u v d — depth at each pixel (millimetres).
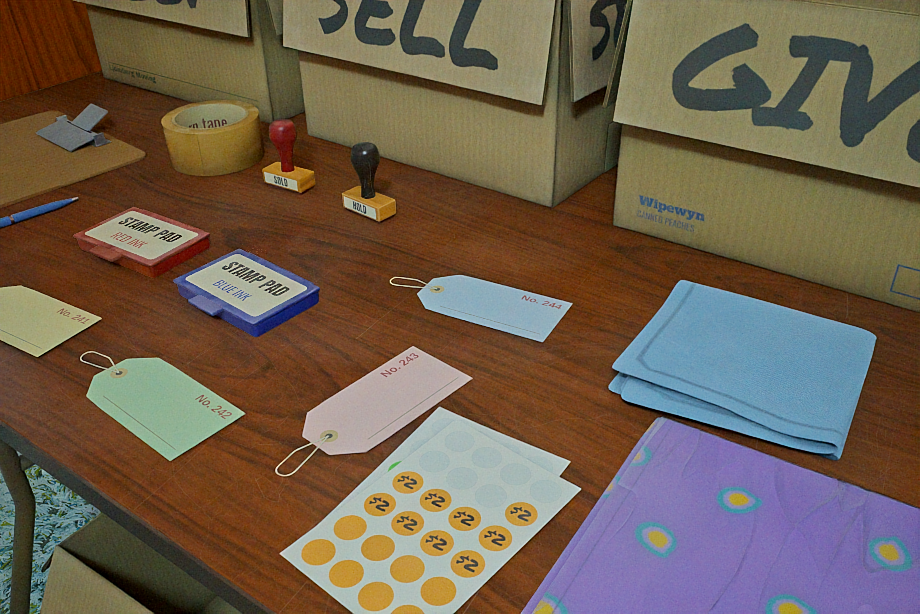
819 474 522
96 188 897
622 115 720
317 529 493
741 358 600
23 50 1236
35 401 601
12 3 1203
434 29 808
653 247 769
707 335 625
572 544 478
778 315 644
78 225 827
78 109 1101
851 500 502
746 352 606
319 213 838
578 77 765
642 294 703
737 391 571
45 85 1278
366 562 472
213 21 990
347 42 877
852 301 688
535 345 646
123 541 1150
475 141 857
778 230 708
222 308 671
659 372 588
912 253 653
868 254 673
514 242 781
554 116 786
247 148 924
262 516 506
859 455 539
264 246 784
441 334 660
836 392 570
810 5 612
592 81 786
